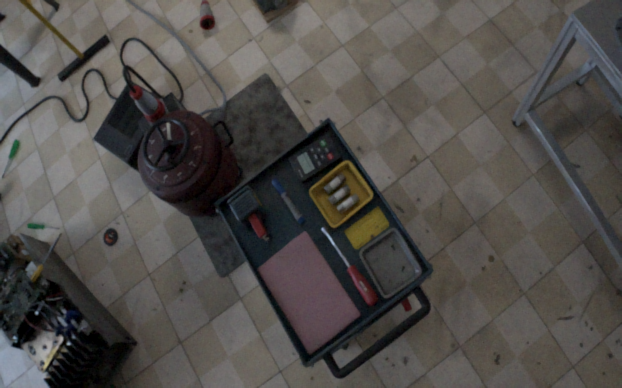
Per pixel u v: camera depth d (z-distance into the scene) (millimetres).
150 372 1669
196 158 1480
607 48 1010
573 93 1646
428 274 986
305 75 1872
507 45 1747
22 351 1792
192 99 1944
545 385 1411
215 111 1897
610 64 1006
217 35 2010
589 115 1613
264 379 1590
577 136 1602
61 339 1519
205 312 1692
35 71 2188
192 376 1637
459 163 1661
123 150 1785
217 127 1875
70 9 2256
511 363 1452
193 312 1700
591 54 1057
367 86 1809
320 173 1127
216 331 1665
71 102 2080
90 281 1814
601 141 1580
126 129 1809
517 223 1567
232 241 1736
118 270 1802
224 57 1971
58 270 1715
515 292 1509
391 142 1730
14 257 1591
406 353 1527
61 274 1704
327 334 1008
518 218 1570
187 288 1729
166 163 1495
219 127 1873
